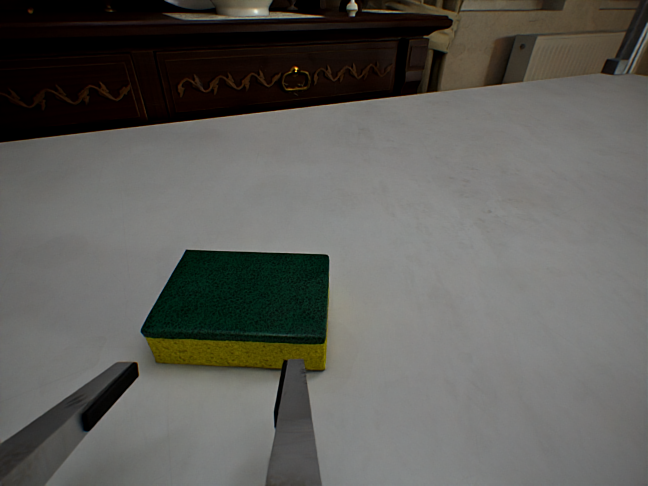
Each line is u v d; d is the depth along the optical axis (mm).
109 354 209
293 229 321
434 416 180
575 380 198
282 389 124
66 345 214
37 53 614
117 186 387
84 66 645
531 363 207
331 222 331
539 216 344
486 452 167
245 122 581
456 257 289
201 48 719
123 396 188
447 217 341
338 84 881
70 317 232
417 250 297
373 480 157
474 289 258
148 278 264
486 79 1780
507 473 159
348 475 158
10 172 414
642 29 910
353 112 636
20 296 248
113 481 155
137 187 386
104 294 250
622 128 576
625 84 862
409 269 276
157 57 689
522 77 1685
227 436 171
